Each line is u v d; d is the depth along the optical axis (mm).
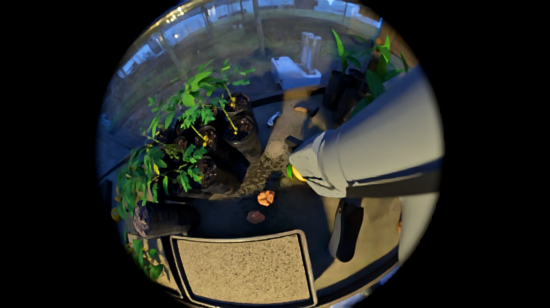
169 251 222
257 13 1185
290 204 300
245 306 145
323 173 121
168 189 205
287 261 203
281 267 197
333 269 205
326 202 289
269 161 353
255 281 183
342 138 85
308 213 285
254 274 192
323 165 113
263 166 349
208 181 207
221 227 288
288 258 205
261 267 200
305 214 285
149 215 138
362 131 61
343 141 82
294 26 2849
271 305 148
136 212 135
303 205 295
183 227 221
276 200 309
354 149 68
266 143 377
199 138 249
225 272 195
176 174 226
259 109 432
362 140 60
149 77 2739
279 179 330
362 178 65
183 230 224
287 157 353
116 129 2214
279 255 211
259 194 292
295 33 2372
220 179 217
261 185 328
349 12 9259
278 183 326
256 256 213
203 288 167
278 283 178
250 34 2948
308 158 151
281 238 227
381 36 221
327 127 373
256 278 187
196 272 191
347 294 134
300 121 398
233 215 301
